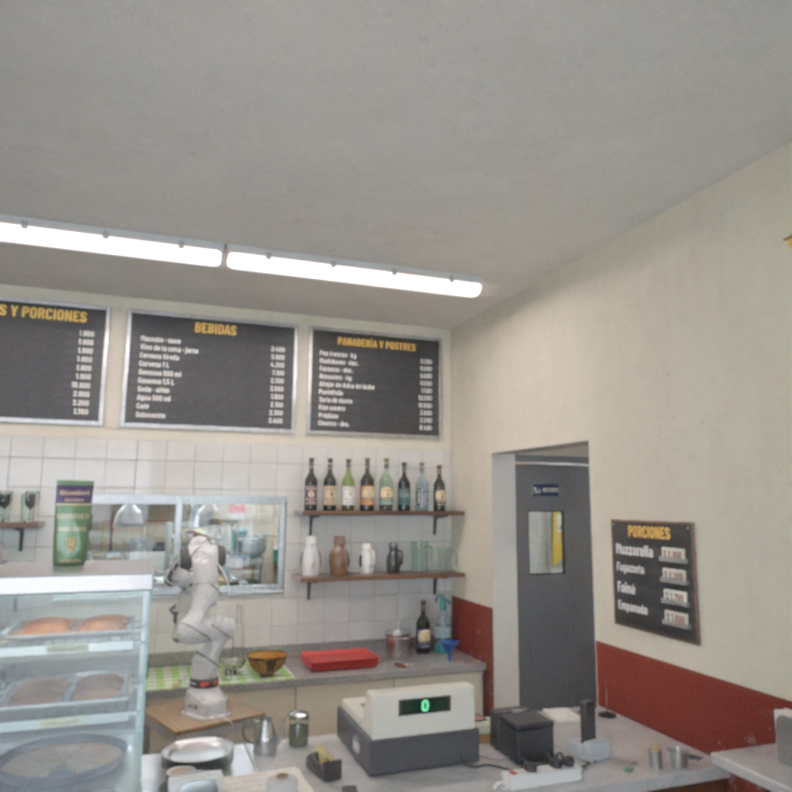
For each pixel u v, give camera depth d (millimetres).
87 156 2289
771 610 2129
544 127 2091
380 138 2161
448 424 4458
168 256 2977
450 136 2146
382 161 2308
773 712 2101
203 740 2255
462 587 4165
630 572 2730
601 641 2895
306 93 1925
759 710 2148
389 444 4299
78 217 2786
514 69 1812
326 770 2050
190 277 3528
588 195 2552
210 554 3130
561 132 2118
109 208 2697
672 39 1690
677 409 2559
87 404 3719
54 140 2188
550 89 1898
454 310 4101
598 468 2984
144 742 2936
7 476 3549
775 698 2098
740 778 2200
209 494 3881
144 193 2563
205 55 1764
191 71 1830
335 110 2008
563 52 1742
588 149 2219
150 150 2246
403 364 4393
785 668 2072
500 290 3706
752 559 2206
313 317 4243
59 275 3511
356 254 3181
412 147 2215
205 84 1887
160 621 3703
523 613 4512
